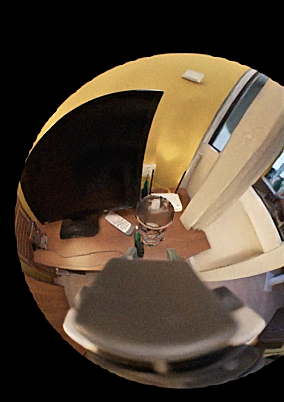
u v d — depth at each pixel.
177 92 0.146
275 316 0.607
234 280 1.001
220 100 0.186
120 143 0.165
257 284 1.055
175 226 0.513
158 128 0.317
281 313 0.532
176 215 0.548
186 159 0.536
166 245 0.449
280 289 1.131
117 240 0.380
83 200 0.245
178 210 0.549
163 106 0.212
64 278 0.330
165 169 0.560
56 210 0.169
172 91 0.137
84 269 0.248
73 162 0.116
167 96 0.162
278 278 0.947
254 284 1.042
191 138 0.412
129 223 0.418
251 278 1.082
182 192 0.653
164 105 0.208
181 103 0.211
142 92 0.056
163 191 0.604
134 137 0.168
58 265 0.156
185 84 0.099
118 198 0.328
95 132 0.096
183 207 0.591
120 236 0.394
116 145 0.164
